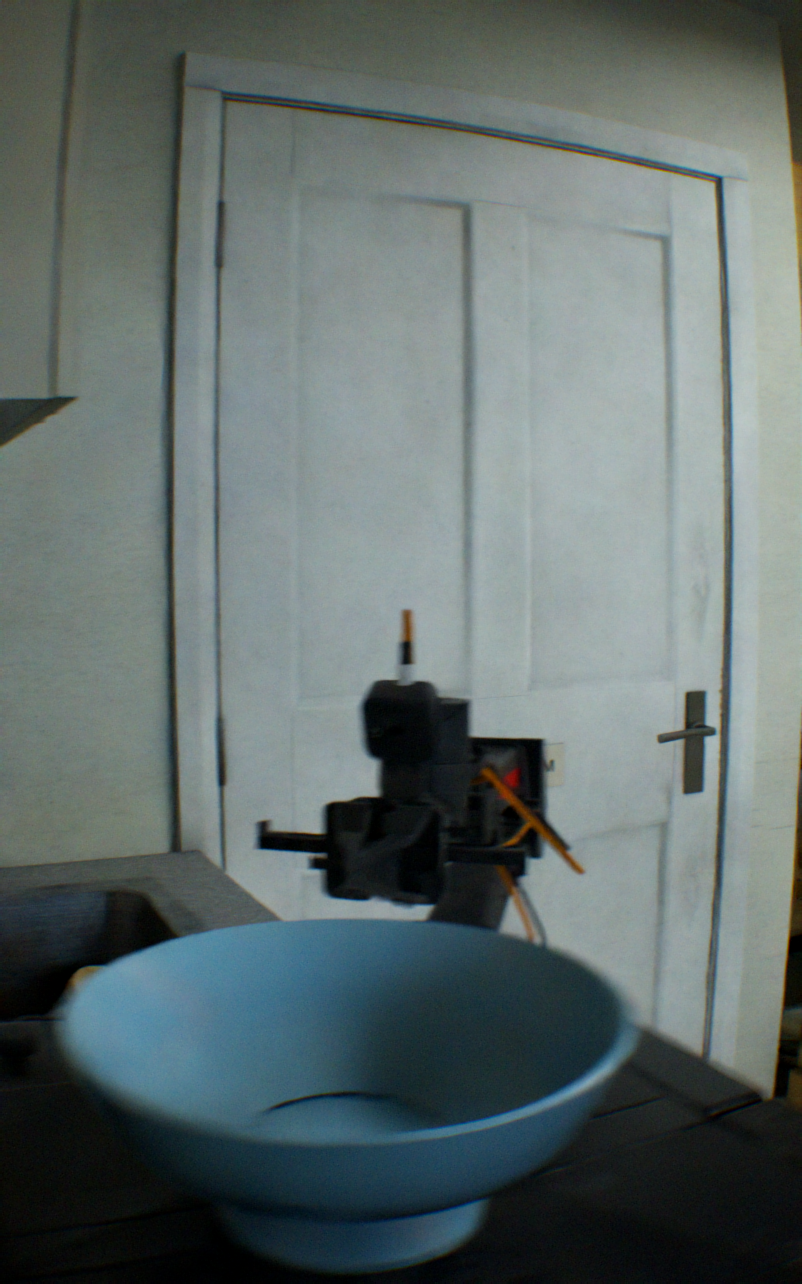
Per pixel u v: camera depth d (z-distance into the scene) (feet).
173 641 5.517
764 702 7.182
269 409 5.663
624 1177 1.052
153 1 5.181
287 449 5.721
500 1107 1.037
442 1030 1.168
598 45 6.307
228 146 5.440
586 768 6.633
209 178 5.372
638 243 6.568
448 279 6.064
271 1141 0.759
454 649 6.255
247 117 5.465
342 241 5.791
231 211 5.483
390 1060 1.144
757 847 7.265
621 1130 1.149
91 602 5.369
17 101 2.515
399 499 6.048
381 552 6.029
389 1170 0.775
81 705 5.386
